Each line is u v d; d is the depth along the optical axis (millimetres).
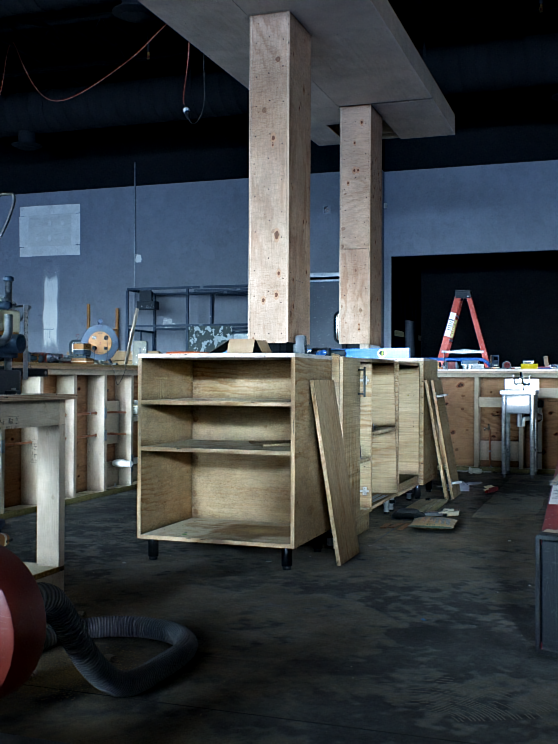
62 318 12580
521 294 12636
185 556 4533
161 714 2405
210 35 5206
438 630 3220
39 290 12702
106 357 7346
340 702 2501
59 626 2174
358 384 5008
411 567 4293
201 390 4956
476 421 8761
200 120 11942
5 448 5918
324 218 11386
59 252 12604
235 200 11773
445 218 11083
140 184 12214
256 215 4913
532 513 6037
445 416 7005
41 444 3304
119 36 10299
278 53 4881
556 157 10675
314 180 11433
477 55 8677
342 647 3012
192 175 11971
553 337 12494
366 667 2804
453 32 10089
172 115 9840
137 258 12218
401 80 5981
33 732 2280
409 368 6720
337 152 11341
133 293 12232
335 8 4821
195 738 2246
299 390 4236
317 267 11410
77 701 2499
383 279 11292
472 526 5495
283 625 3276
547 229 10699
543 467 8693
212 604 3575
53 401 3245
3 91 12345
